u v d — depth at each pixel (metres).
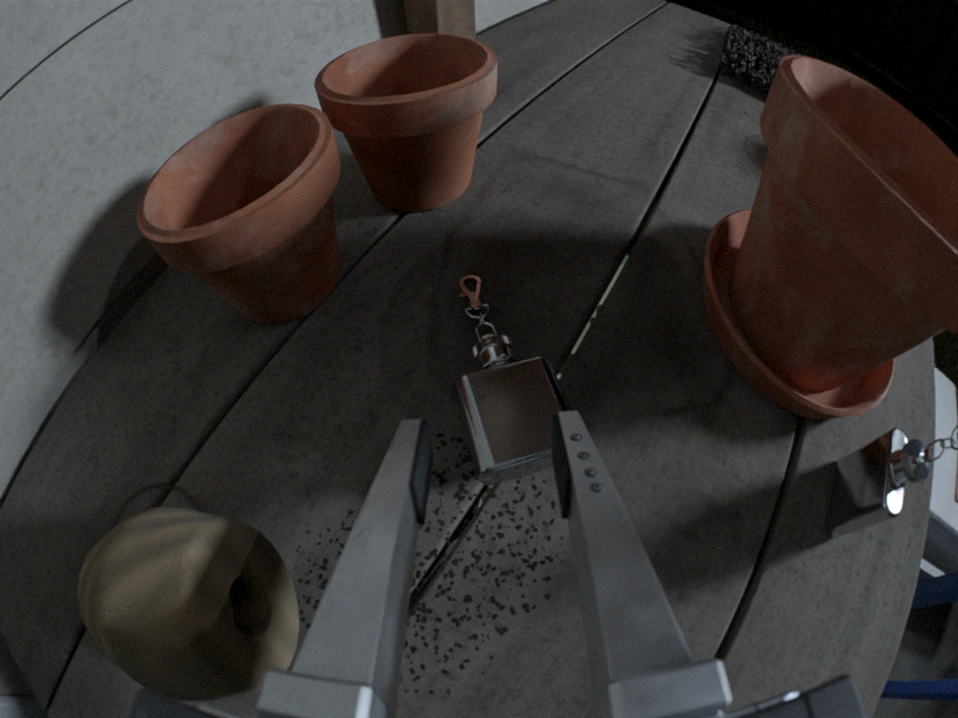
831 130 0.106
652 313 0.243
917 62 2.668
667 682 0.064
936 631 0.700
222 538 0.130
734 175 0.308
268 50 0.262
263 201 0.161
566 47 0.424
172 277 0.271
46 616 0.154
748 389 0.218
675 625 0.077
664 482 0.197
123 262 0.248
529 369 0.203
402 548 0.113
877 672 0.130
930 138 0.129
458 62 0.246
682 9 0.559
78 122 0.167
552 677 0.158
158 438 0.214
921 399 0.206
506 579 0.180
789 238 0.159
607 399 0.219
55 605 0.159
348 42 0.320
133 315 0.257
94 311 0.240
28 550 0.173
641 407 0.216
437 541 0.189
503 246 0.268
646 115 0.347
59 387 0.237
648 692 0.063
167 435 0.214
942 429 0.655
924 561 0.602
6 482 0.201
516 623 0.171
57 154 0.165
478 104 0.216
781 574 0.169
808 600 0.160
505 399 0.194
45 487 0.195
